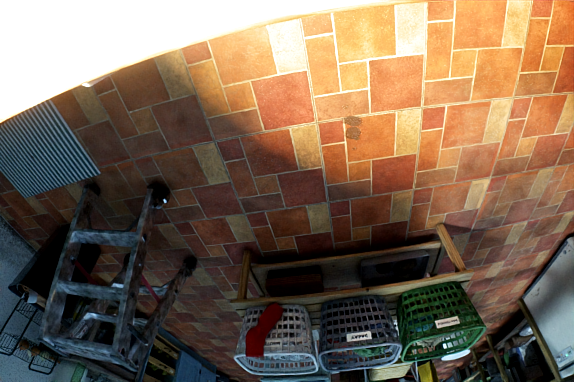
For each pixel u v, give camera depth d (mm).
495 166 1204
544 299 1812
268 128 1100
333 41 877
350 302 1311
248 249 1612
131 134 1108
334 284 1681
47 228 1548
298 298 1291
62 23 77
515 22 779
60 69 88
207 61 921
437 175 1246
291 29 854
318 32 859
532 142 1105
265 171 1240
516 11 754
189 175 1255
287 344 1187
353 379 2961
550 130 1056
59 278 993
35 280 1159
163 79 958
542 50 830
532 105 984
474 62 893
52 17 75
